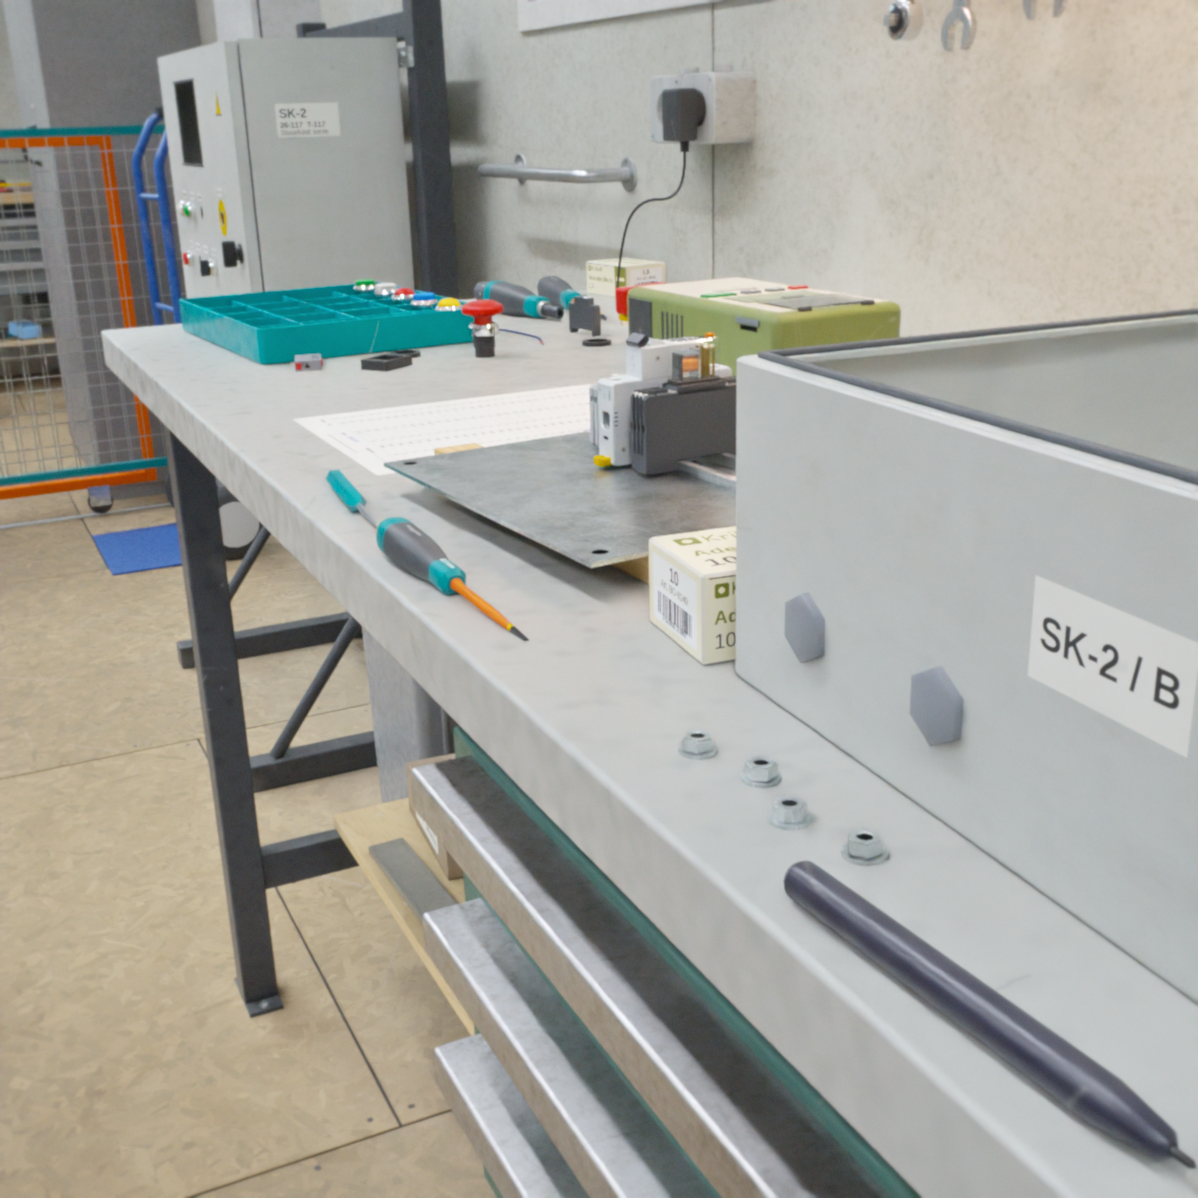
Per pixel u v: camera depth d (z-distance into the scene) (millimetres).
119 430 4314
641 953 571
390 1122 1629
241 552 3725
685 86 1600
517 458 860
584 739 520
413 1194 1519
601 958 568
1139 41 1088
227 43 2127
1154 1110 322
